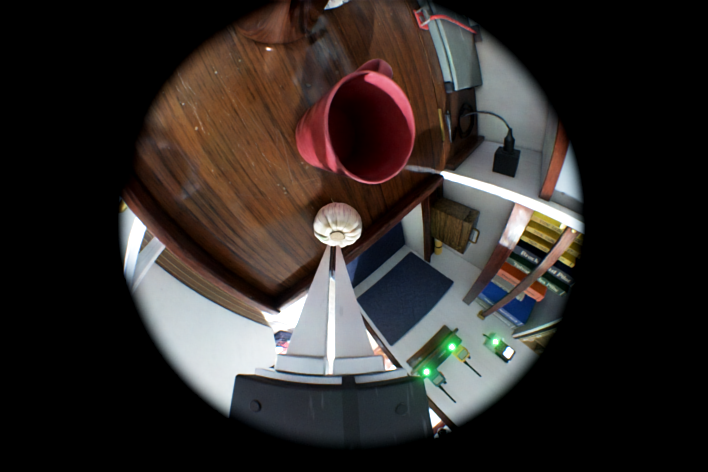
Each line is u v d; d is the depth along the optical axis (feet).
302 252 0.703
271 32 0.216
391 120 0.391
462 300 2.095
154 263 1.680
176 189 0.319
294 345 0.241
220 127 0.336
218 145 0.357
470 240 1.944
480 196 1.652
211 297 2.782
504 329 1.389
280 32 0.227
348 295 0.355
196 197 0.372
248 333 3.222
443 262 2.821
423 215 2.206
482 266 2.246
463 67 0.603
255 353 2.848
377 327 2.293
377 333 2.330
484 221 1.789
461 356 1.365
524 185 0.615
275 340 4.295
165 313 1.379
